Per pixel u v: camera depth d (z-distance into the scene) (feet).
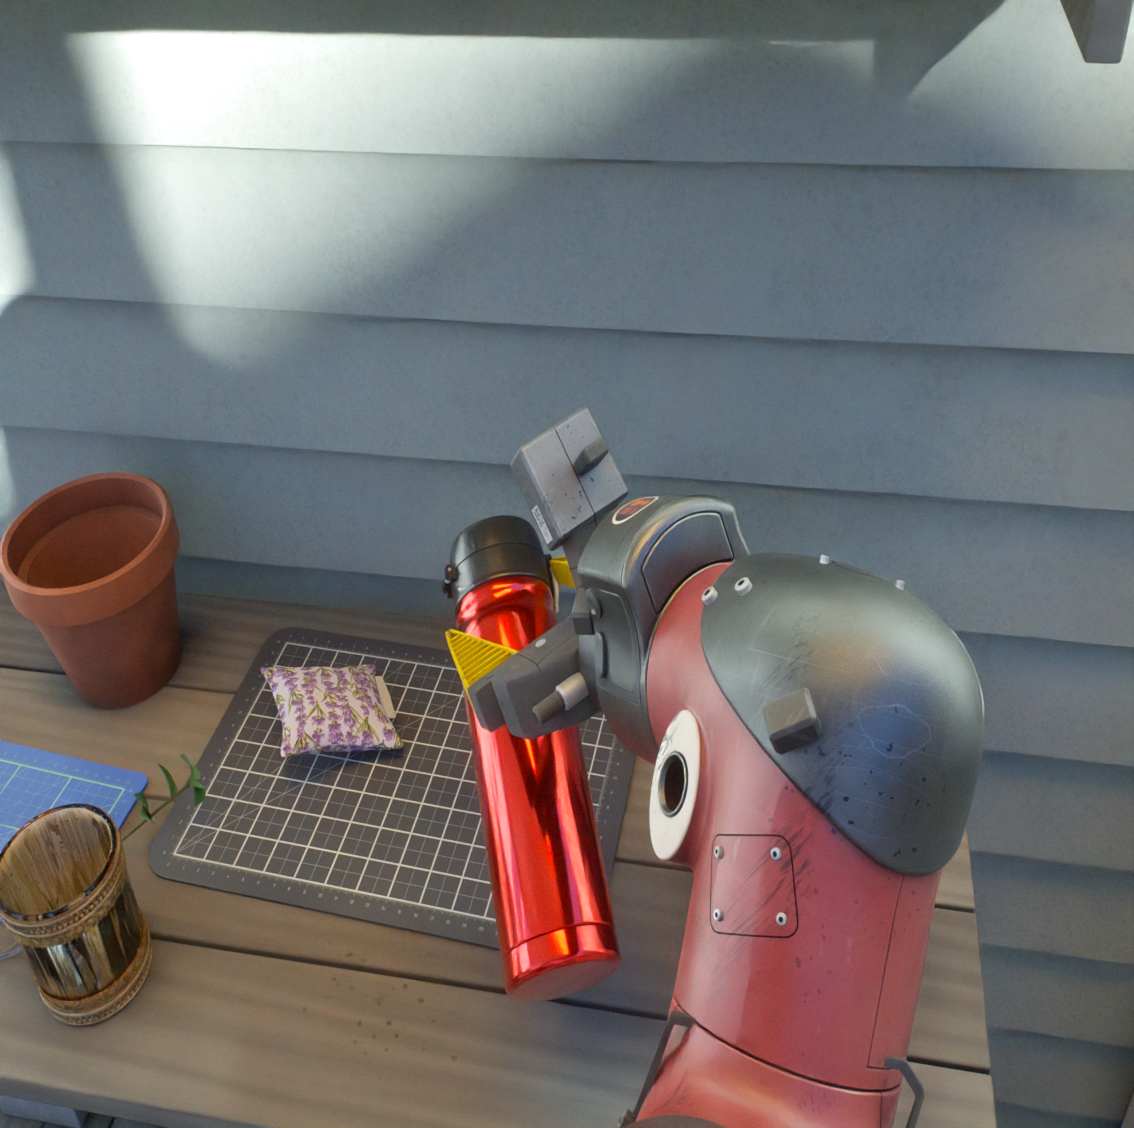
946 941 2.608
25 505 3.600
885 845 1.225
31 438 3.494
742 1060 1.251
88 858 2.657
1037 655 3.188
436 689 3.228
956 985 2.532
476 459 3.157
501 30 2.584
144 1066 2.512
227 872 2.841
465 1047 2.497
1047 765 3.385
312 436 3.231
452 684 3.237
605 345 2.952
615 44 2.548
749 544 3.161
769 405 2.929
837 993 1.235
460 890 2.762
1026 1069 4.085
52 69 2.830
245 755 3.101
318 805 2.967
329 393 3.166
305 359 3.140
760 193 2.670
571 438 1.801
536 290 2.869
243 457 3.373
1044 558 3.010
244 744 3.129
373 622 3.450
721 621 1.383
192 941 2.731
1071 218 2.561
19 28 2.806
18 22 2.800
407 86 2.675
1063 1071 4.055
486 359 3.033
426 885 2.778
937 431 2.871
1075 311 2.638
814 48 2.472
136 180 2.966
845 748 1.218
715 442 2.998
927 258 2.655
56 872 2.640
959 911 2.661
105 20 2.756
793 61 2.491
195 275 3.040
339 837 2.893
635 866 2.791
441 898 2.750
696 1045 1.290
